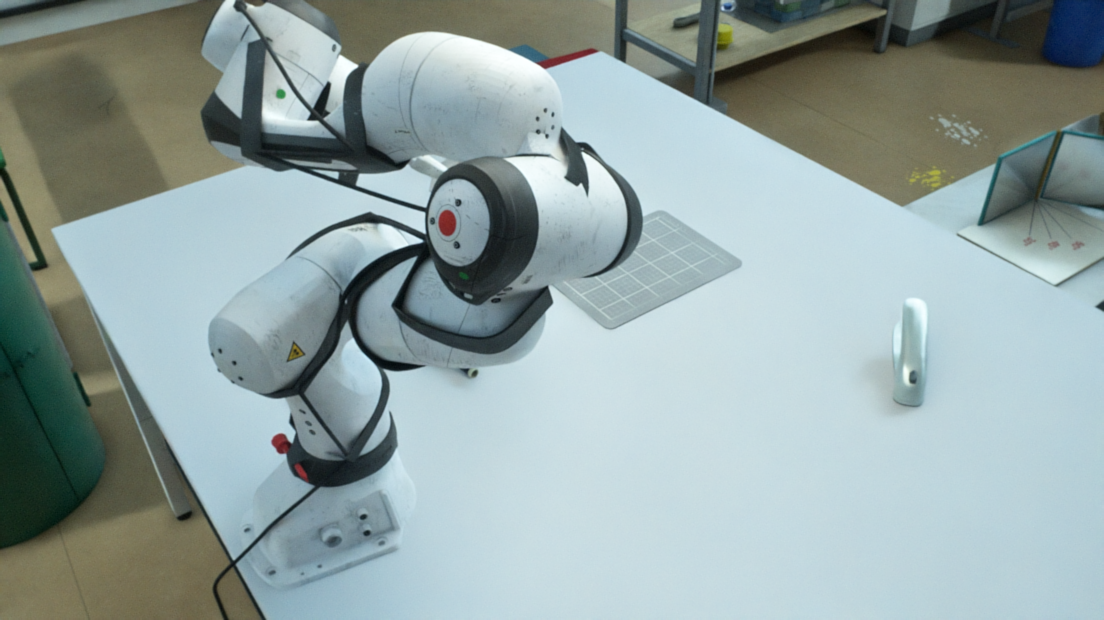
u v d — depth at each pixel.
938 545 1.169
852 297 1.558
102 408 2.559
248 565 1.166
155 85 4.138
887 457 1.283
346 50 4.393
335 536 1.146
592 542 1.183
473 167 0.738
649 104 2.117
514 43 4.417
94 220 1.787
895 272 1.610
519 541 1.186
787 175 1.866
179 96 4.048
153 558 2.169
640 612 1.103
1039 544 1.167
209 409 1.382
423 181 1.875
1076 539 1.172
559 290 1.585
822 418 1.343
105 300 1.592
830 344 1.468
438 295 0.841
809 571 1.143
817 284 1.588
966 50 4.257
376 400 1.095
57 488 2.219
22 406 2.070
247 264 1.666
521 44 4.407
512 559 1.165
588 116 2.078
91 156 3.652
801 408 1.360
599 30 4.518
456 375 1.429
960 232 2.122
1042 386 1.385
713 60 3.670
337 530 1.134
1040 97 3.882
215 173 3.531
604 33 4.488
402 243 1.058
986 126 3.698
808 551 1.166
